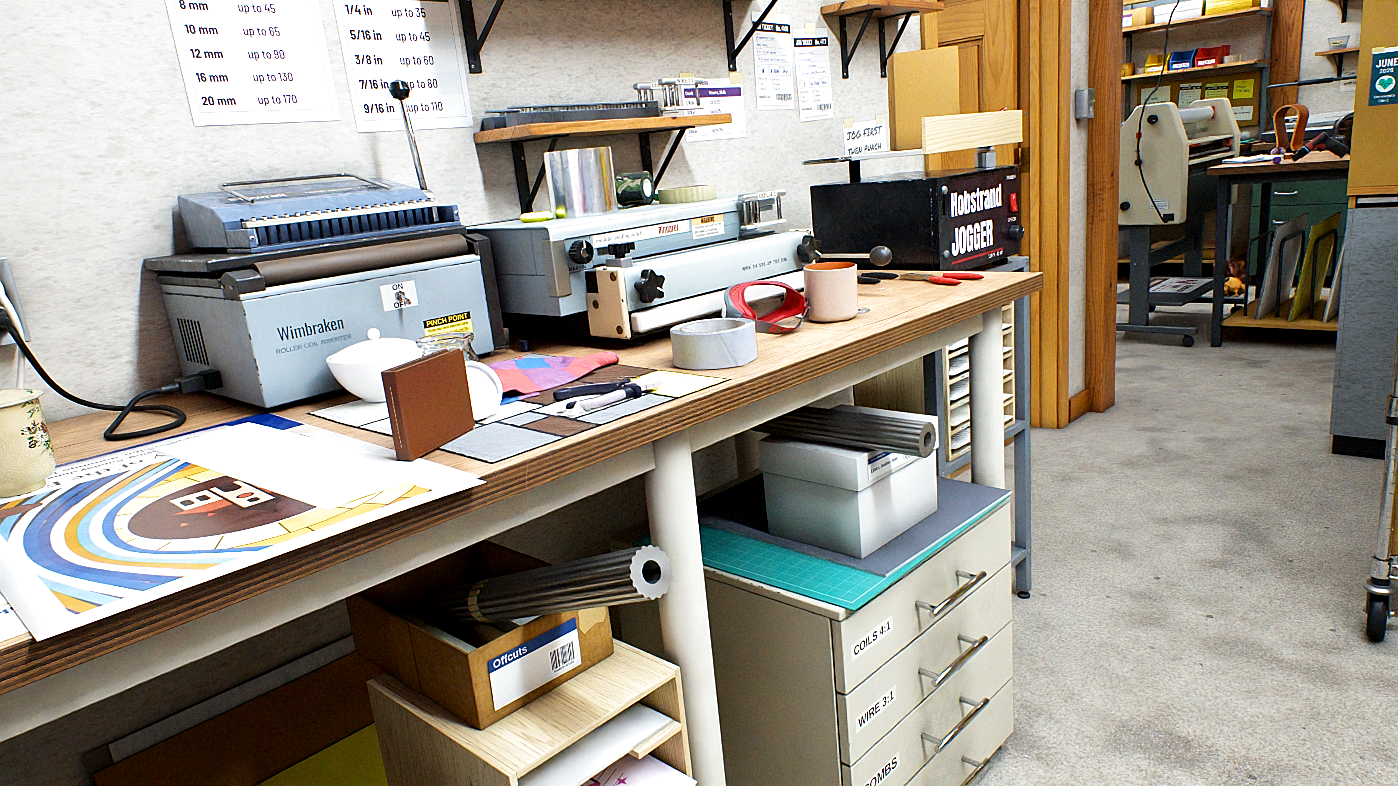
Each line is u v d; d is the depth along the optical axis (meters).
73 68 1.203
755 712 1.483
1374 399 2.995
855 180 1.993
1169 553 2.533
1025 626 2.236
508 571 1.290
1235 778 1.669
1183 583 2.366
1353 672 1.941
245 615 0.758
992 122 1.981
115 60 1.235
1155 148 4.524
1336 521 2.627
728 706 1.527
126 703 1.329
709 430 1.143
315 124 1.432
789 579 1.406
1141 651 2.087
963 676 1.606
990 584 1.645
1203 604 2.258
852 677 1.343
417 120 1.552
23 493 0.905
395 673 1.154
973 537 1.577
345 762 1.528
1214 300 4.579
